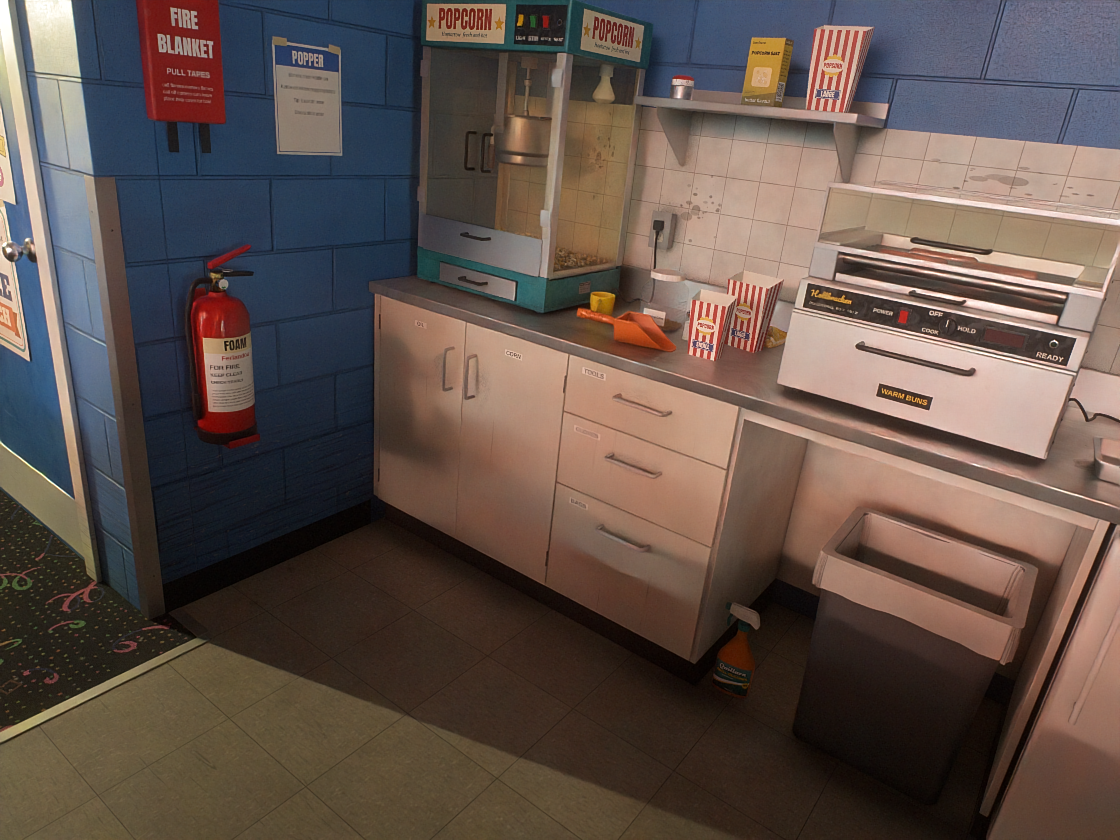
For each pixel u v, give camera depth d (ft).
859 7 6.492
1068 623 5.335
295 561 8.260
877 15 6.426
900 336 5.227
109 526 7.174
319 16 6.717
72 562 7.863
